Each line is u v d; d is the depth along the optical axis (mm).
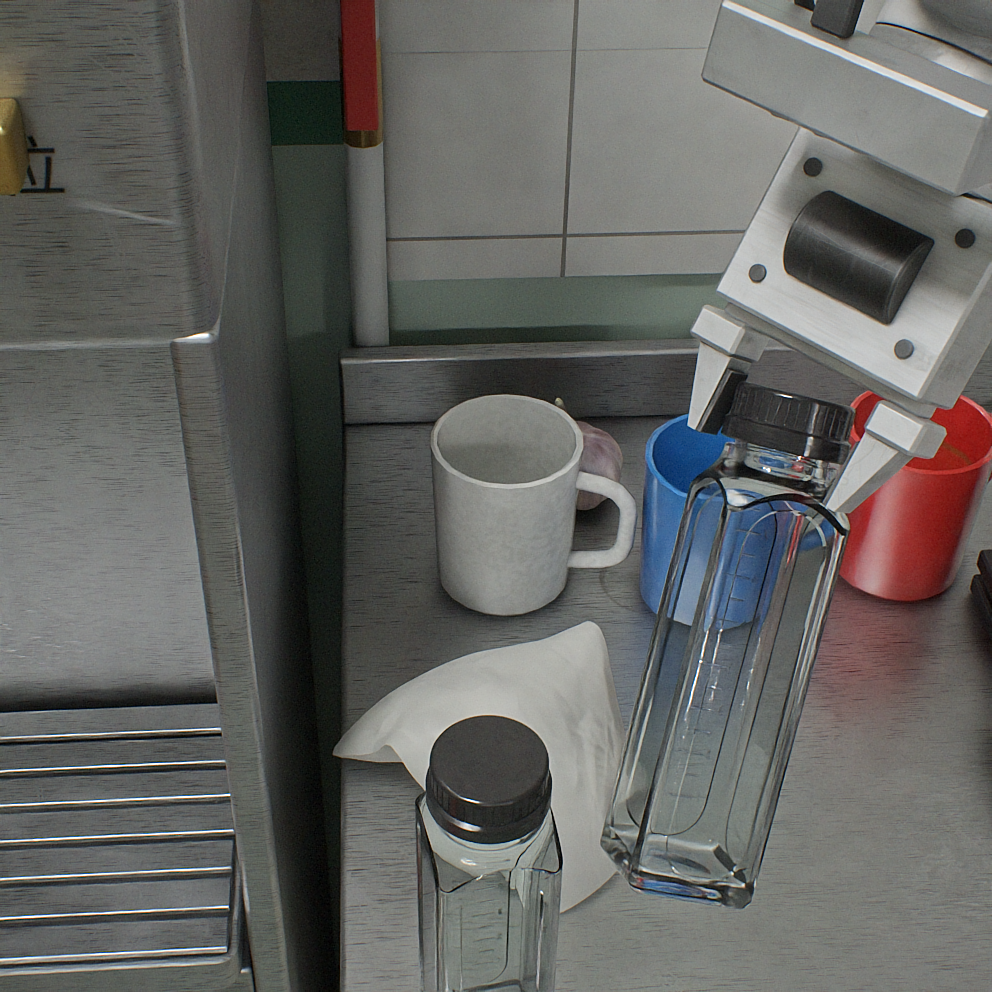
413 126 944
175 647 894
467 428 881
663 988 709
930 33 508
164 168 533
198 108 536
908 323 527
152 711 905
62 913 803
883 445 539
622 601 895
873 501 859
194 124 532
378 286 973
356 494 961
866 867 760
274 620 803
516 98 937
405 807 783
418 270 1006
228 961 790
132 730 894
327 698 1256
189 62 520
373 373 988
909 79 450
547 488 826
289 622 917
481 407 878
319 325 1036
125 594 866
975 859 765
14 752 881
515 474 908
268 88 931
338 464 1109
